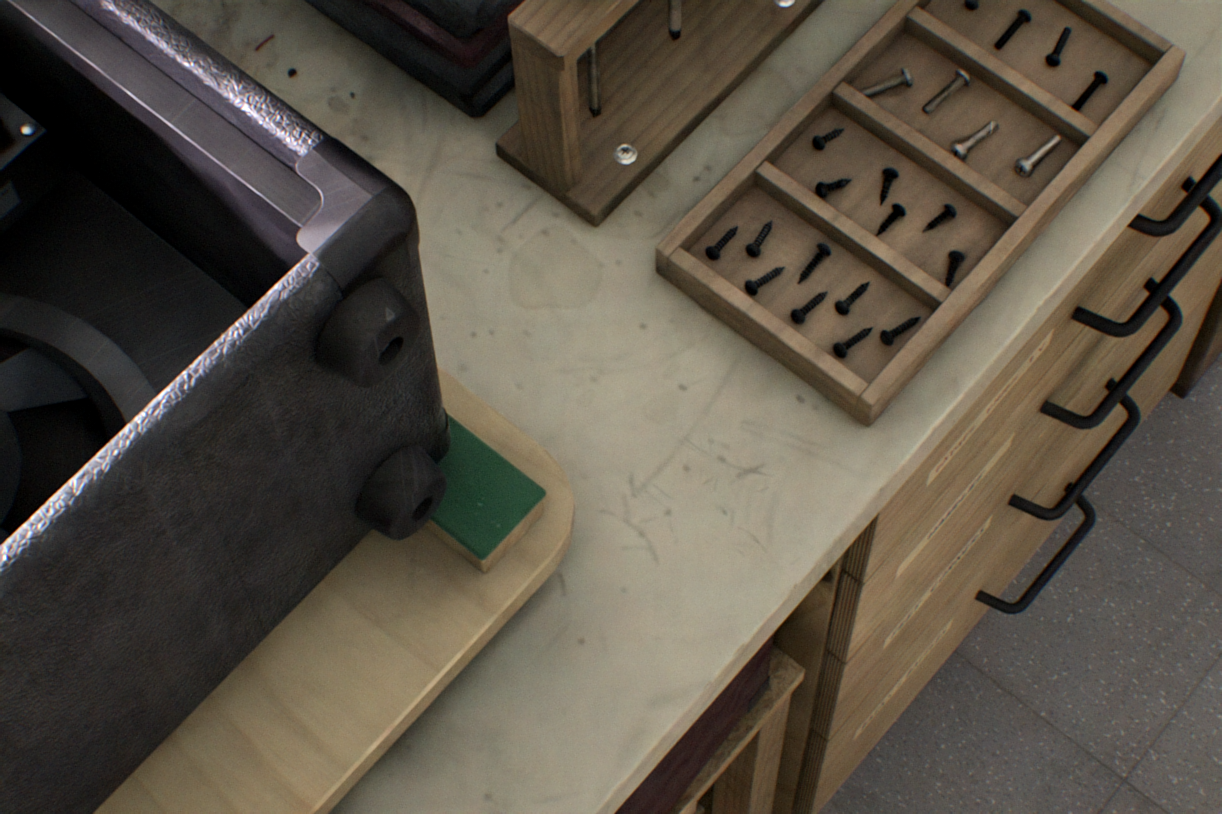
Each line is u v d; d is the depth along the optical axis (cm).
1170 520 200.9
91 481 68.8
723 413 98.4
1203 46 106.8
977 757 191.3
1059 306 132.6
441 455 88.6
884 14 105.4
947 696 193.9
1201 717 192.3
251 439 74.2
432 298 101.4
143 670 78.5
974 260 100.7
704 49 105.8
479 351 100.1
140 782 86.6
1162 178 105.7
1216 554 199.3
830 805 189.7
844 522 95.9
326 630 89.3
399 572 90.4
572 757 91.4
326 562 86.1
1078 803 189.2
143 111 78.0
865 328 99.2
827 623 145.1
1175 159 105.5
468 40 101.2
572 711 92.3
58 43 79.2
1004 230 101.4
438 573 90.4
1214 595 197.5
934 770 190.9
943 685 194.3
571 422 98.4
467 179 104.2
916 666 176.9
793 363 98.4
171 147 83.7
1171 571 198.7
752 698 142.7
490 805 90.5
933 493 136.5
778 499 96.4
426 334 80.8
